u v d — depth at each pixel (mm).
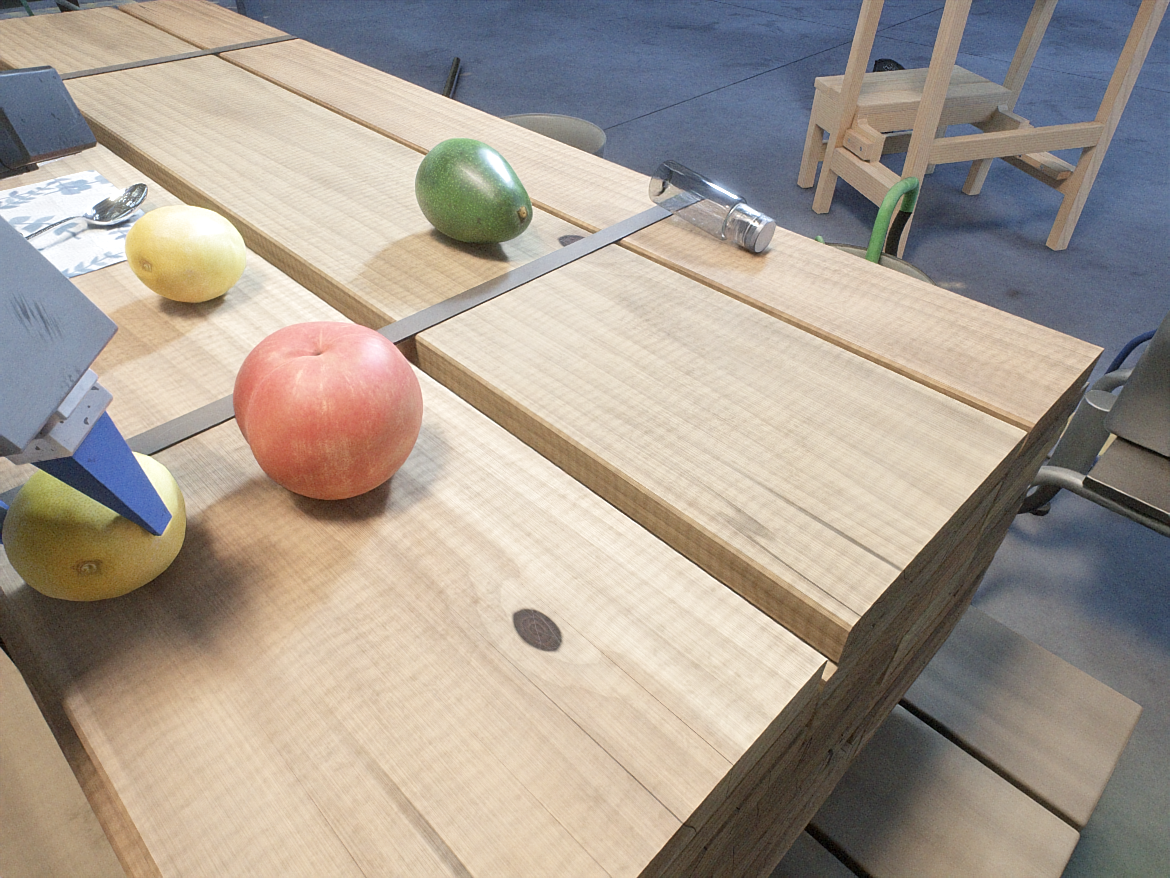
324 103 813
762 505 378
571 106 2925
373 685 302
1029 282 1954
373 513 371
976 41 3635
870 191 1990
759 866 464
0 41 941
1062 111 2911
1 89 247
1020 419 432
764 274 551
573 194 650
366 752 282
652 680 305
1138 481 937
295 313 504
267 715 292
